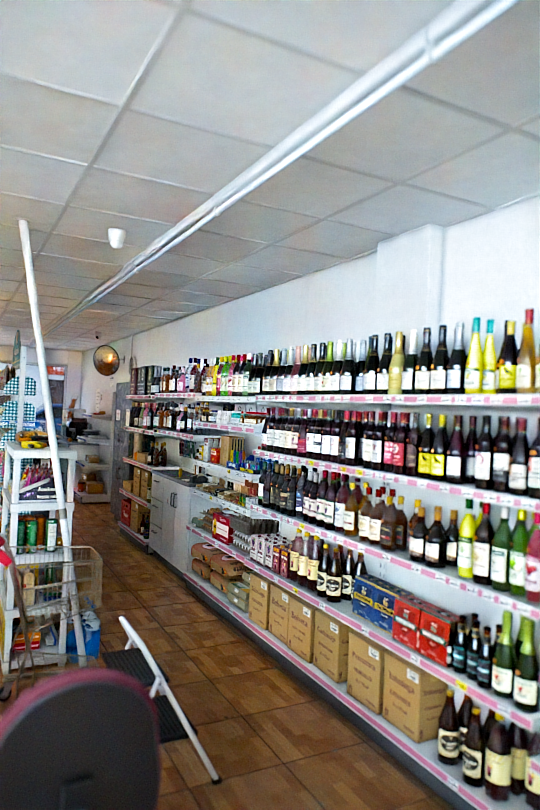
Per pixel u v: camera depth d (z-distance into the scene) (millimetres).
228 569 4568
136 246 3895
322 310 4251
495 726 2307
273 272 4449
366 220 3162
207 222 3027
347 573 3355
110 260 4312
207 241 3702
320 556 3483
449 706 2524
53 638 3740
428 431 2753
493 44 1632
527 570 2203
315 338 4316
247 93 1943
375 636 2890
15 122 2225
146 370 6845
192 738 2480
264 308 5061
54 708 1422
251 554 4154
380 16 1539
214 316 6043
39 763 1421
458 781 2397
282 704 3247
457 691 2761
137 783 1543
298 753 2789
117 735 1503
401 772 2681
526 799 2258
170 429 6090
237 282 4860
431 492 2971
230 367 4735
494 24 1549
